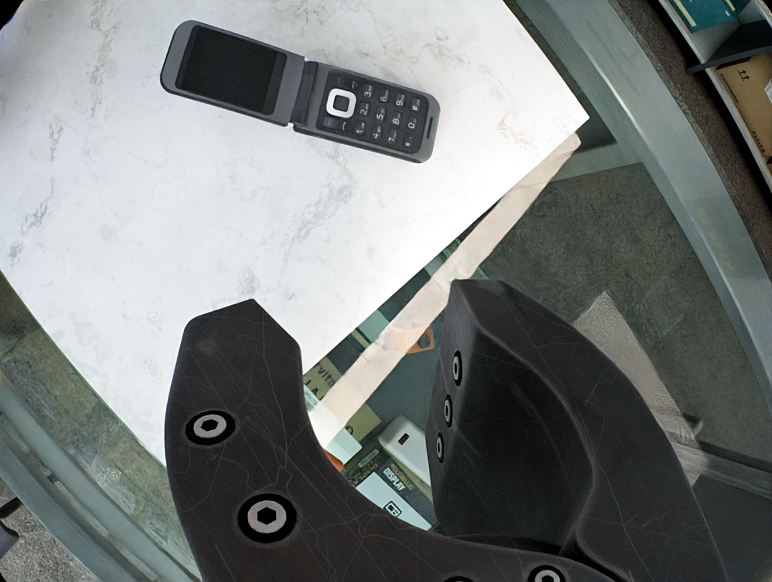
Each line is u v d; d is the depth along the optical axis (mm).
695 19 1410
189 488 85
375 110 320
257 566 75
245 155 308
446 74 339
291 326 319
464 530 155
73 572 1133
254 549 77
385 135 321
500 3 348
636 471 92
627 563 79
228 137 305
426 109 327
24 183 272
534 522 118
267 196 312
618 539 82
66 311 283
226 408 100
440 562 78
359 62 324
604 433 99
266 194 312
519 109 354
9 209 270
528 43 355
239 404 101
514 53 352
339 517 83
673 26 1526
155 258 296
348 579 75
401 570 77
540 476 115
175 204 298
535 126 358
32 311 277
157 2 287
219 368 111
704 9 1348
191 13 294
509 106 352
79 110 279
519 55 353
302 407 101
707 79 1571
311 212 320
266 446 93
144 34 287
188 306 303
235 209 308
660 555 80
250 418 98
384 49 327
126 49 284
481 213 349
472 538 95
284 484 87
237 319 127
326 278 324
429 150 329
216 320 127
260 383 106
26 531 1097
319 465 90
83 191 283
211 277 306
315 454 92
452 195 343
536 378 112
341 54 320
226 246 307
